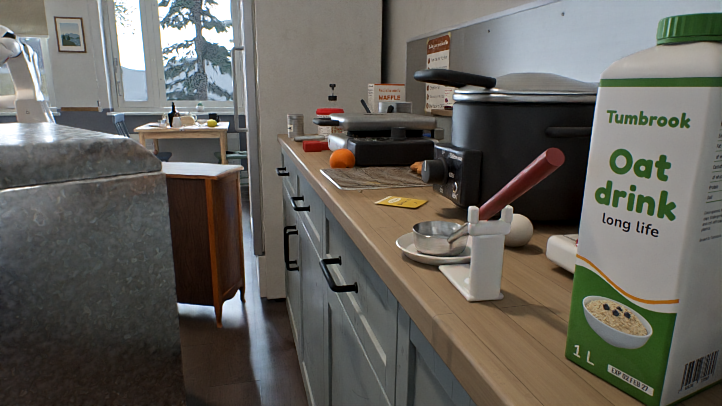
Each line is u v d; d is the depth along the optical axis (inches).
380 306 26.03
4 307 40.95
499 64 53.83
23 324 42.20
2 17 179.36
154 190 48.58
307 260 56.48
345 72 90.39
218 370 74.89
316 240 46.35
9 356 41.85
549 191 25.47
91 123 196.35
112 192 45.68
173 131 169.75
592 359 12.88
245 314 93.58
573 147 25.02
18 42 103.62
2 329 41.12
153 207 48.81
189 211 83.86
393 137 46.07
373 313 27.58
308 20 86.63
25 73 107.03
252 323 90.01
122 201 46.49
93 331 46.65
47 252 42.58
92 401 47.76
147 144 199.75
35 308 42.67
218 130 173.22
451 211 30.36
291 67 87.85
